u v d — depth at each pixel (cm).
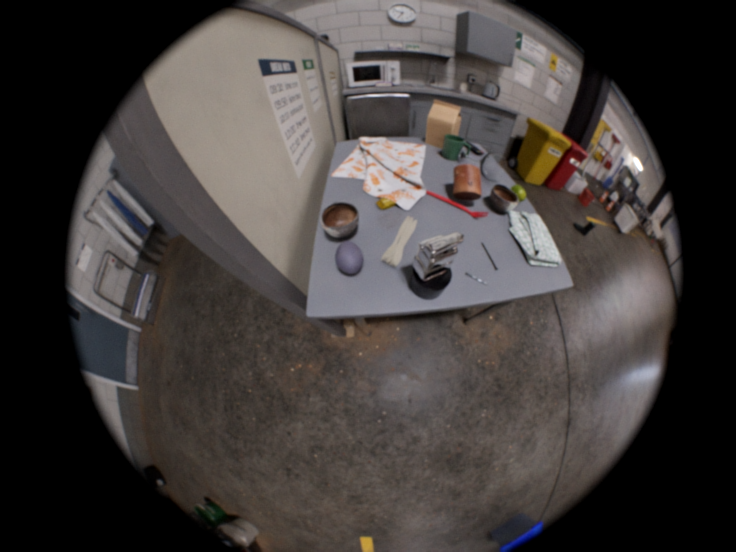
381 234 43.4
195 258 143.4
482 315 80.1
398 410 81.5
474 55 68.3
